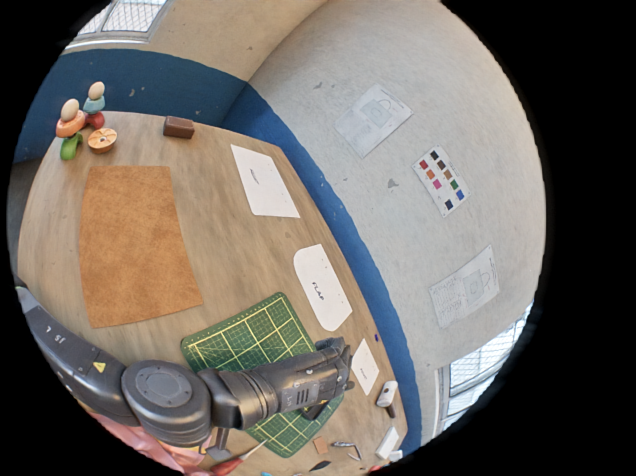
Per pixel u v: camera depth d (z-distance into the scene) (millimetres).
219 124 1338
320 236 572
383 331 508
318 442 122
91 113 175
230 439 92
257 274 340
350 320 428
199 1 312
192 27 486
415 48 287
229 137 568
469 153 276
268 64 906
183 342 181
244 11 500
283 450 94
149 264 214
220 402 67
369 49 447
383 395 266
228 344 220
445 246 373
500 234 192
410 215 469
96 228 170
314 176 738
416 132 418
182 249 267
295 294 368
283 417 161
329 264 513
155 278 210
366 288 582
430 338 354
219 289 272
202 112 1151
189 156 396
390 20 286
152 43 443
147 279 200
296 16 609
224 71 910
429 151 393
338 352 138
